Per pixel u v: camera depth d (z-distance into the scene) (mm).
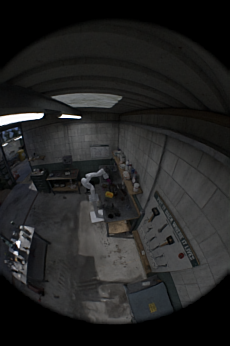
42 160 2792
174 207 763
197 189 507
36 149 2522
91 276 1041
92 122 2499
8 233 1116
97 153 3105
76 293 568
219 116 235
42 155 2700
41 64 109
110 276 1082
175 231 666
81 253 1517
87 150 2995
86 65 198
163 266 628
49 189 3037
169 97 459
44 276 678
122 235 2031
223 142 262
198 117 408
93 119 2501
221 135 265
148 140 1207
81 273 1065
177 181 738
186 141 540
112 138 2937
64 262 1209
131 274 1114
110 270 1216
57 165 3039
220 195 300
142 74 253
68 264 1192
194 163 534
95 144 2941
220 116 228
